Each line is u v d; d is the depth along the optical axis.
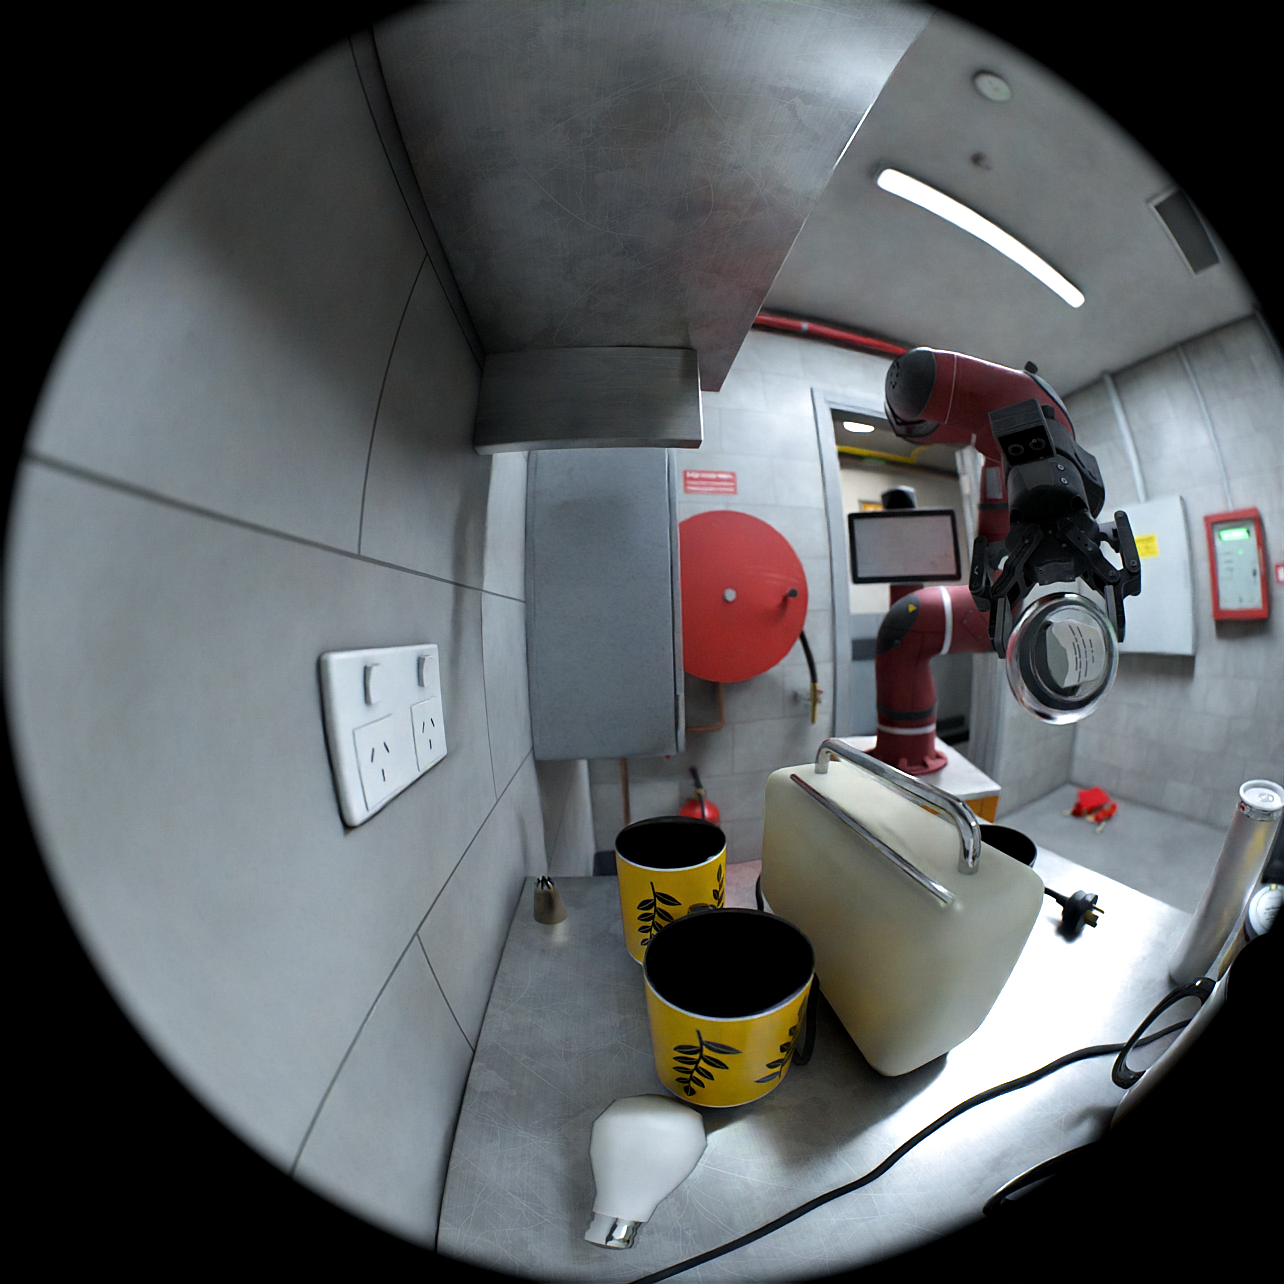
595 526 0.564
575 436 0.325
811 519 1.549
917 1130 0.069
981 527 0.644
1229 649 0.657
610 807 1.441
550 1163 0.074
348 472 0.144
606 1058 0.170
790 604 1.345
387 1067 0.077
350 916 0.110
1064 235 0.536
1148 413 1.013
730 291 0.257
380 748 0.158
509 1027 0.188
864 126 0.483
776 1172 0.068
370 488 0.165
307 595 0.121
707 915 0.204
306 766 0.111
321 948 0.084
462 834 0.260
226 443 0.067
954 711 3.132
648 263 0.225
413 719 0.196
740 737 1.505
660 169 0.139
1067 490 0.200
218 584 0.073
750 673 1.325
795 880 0.270
